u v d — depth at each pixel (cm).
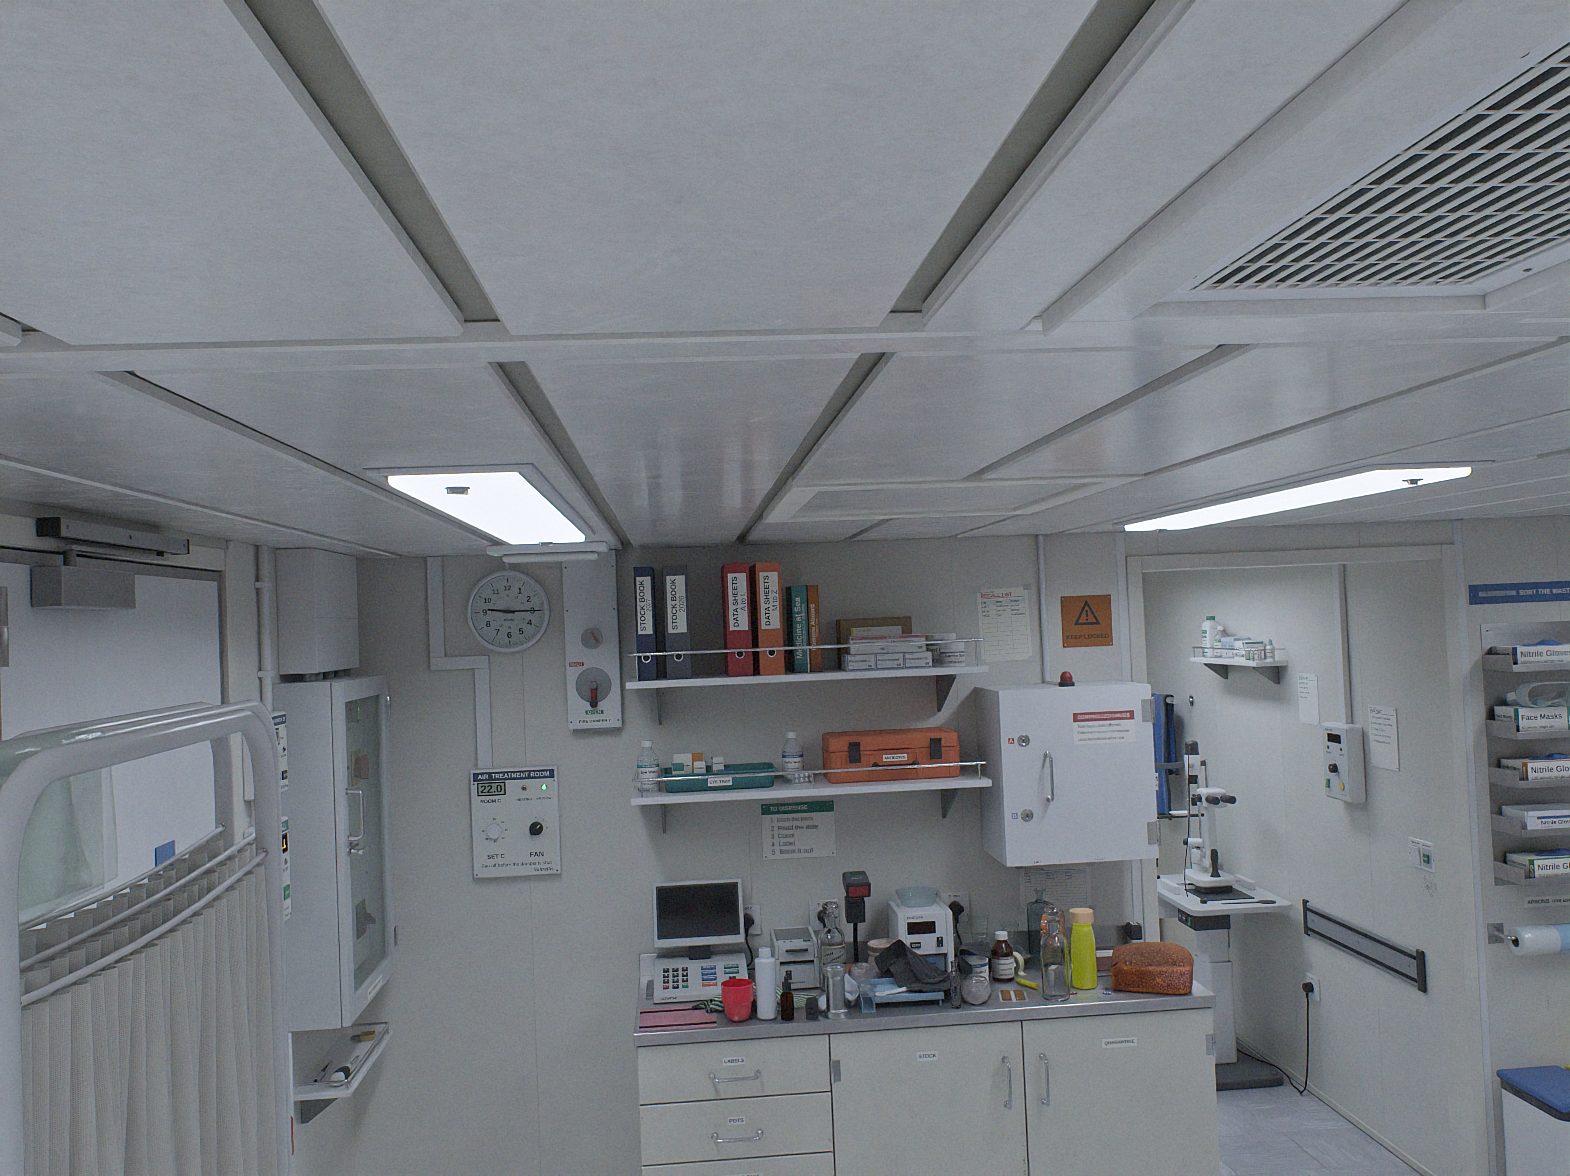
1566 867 370.7
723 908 353.4
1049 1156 316.8
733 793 337.3
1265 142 58.1
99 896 104.6
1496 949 381.9
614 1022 360.1
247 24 46.6
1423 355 116.9
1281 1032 517.2
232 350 94.9
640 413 131.0
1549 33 45.9
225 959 104.4
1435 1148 412.2
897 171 62.6
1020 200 69.0
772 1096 311.9
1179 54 49.4
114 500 189.2
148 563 232.7
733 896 354.3
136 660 222.8
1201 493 255.2
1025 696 344.4
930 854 368.8
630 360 105.5
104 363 96.8
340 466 162.0
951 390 125.0
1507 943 382.2
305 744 297.2
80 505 193.9
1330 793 458.4
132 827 218.6
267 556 289.5
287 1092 136.4
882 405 132.2
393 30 45.9
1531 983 382.5
